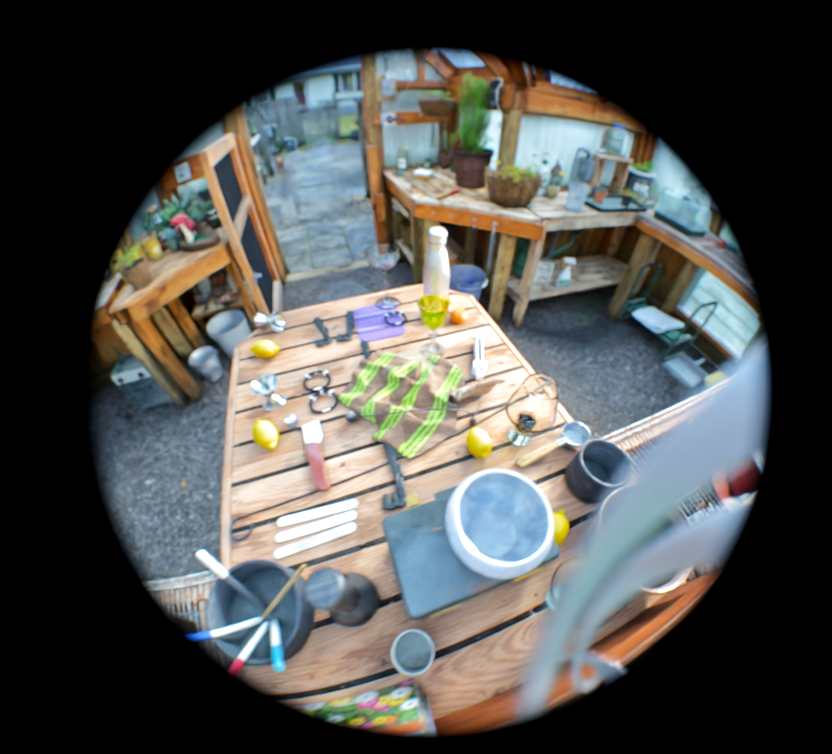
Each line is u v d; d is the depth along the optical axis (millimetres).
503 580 349
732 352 1762
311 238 3224
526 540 362
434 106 1709
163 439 1542
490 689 362
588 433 599
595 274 2237
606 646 348
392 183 2106
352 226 3423
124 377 1458
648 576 93
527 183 1501
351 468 590
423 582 348
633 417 1651
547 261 1983
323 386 721
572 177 1798
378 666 384
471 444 582
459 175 1854
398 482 560
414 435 635
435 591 342
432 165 2271
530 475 580
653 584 385
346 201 4070
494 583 347
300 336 855
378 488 564
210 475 1414
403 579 350
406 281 2592
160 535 1204
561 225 1643
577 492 531
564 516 527
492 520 391
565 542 497
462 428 651
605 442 530
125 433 1558
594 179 1776
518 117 1516
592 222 1692
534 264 1789
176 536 1205
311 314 924
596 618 93
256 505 538
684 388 1791
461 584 346
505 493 396
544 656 54
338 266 2765
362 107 3266
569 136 1733
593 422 1631
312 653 391
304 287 2541
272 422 660
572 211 1657
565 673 324
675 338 1793
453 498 351
